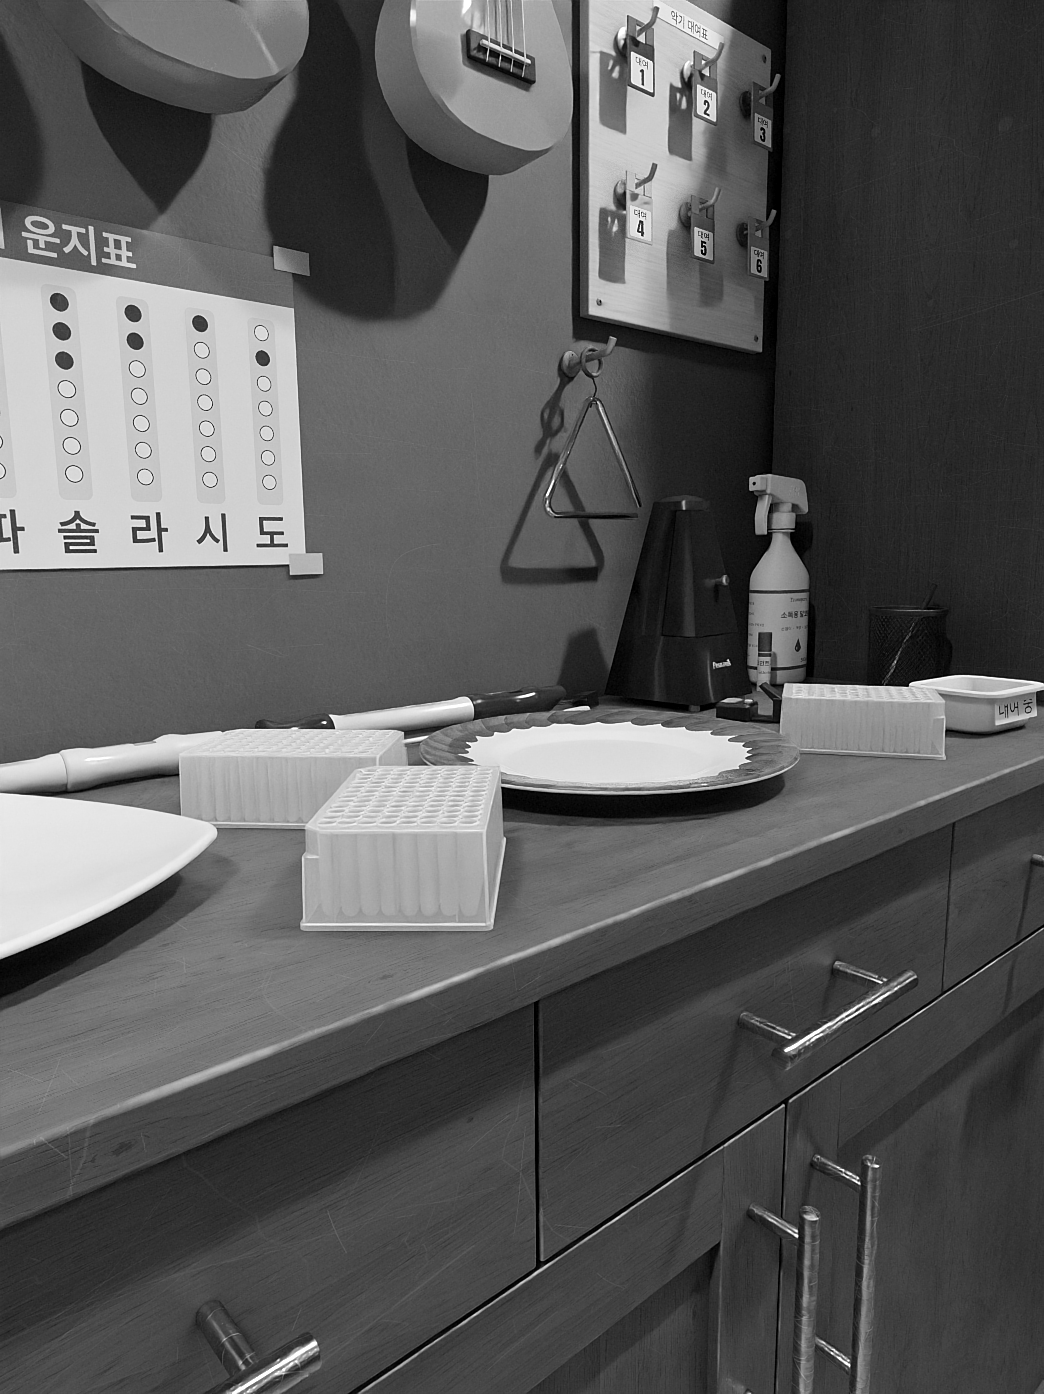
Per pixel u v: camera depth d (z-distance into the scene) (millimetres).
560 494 1005
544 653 1017
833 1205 616
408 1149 372
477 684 961
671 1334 523
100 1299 296
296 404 793
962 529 1047
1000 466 1008
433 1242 386
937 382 1049
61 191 661
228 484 763
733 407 1180
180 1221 311
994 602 1029
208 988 356
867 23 1062
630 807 600
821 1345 601
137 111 687
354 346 824
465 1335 405
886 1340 717
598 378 1022
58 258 663
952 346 1032
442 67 746
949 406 1042
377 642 876
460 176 876
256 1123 325
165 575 740
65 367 674
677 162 1040
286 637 814
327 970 370
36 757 693
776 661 1115
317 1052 324
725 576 971
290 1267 342
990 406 1009
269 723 754
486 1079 395
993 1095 804
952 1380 819
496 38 778
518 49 794
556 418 989
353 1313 363
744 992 517
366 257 822
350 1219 357
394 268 841
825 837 535
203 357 737
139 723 740
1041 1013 859
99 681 716
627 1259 476
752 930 515
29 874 454
